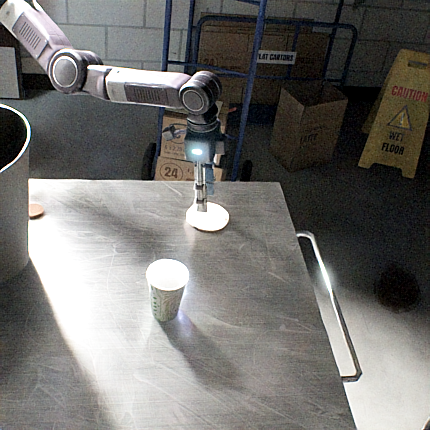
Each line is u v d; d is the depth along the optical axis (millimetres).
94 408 1091
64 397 1099
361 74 3725
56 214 1449
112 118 3381
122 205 1500
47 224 1420
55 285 1289
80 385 1121
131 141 3243
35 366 1139
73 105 3432
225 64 3456
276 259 1424
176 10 3311
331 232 2895
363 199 3111
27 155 1170
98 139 3222
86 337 1201
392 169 3337
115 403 1103
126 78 1313
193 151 1318
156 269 1231
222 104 2472
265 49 3445
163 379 1152
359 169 3300
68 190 1517
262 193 1598
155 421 1086
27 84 3479
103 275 1326
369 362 2361
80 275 1318
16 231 1214
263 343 1242
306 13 3418
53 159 3054
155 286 1174
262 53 3173
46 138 3176
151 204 1515
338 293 2611
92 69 1341
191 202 1538
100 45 3387
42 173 2964
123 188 1547
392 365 2362
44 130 3225
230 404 1129
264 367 1199
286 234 1492
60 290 1281
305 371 1203
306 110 2961
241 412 1120
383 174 3293
